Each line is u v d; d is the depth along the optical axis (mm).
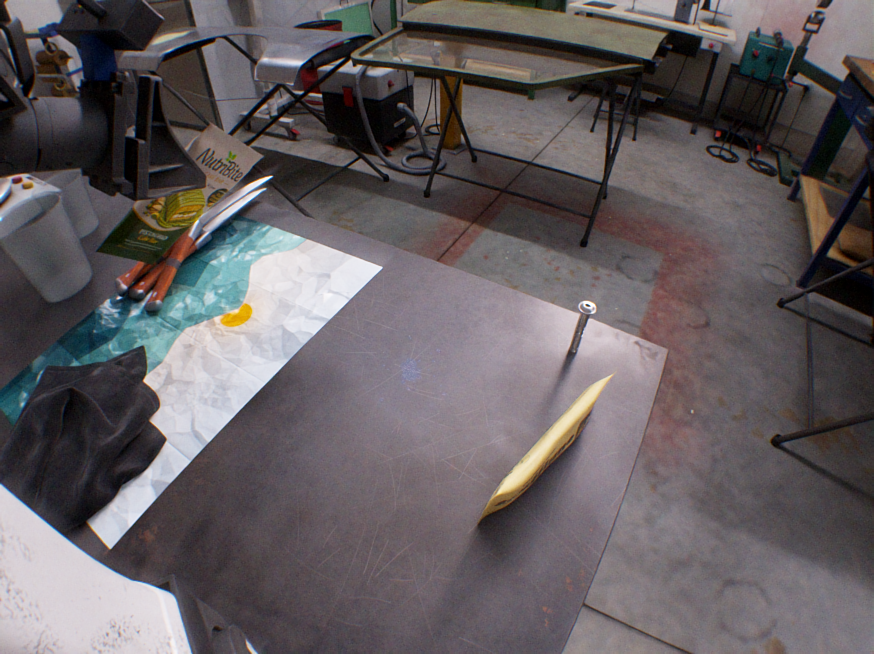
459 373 456
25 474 348
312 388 447
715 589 1064
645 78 3356
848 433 1349
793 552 1101
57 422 374
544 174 2542
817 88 2643
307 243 608
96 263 604
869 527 1118
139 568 325
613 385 441
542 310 514
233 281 560
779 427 1389
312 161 2714
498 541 344
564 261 1998
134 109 3480
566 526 349
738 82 2957
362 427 417
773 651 933
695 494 1256
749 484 1261
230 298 538
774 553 1108
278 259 587
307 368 464
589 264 1983
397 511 363
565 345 478
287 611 309
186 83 2948
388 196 2393
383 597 317
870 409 1408
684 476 1298
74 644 103
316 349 481
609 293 1854
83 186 787
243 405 433
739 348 1636
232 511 362
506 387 443
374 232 2170
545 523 352
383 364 466
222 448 402
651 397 430
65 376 457
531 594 315
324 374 459
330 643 294
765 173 2674
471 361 466
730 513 1205
